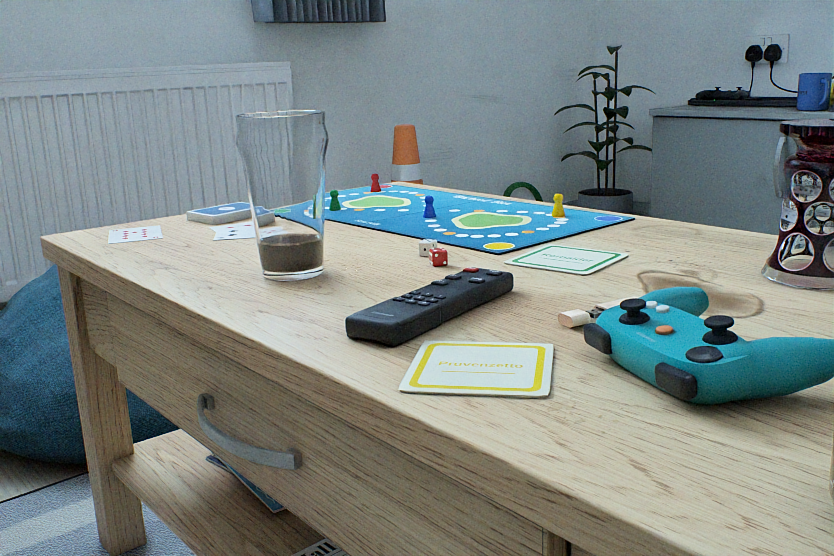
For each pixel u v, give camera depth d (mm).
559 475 407
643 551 363
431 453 473
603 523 378
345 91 2448
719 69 2747
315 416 589
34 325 1476
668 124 2470
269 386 638
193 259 893
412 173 2396
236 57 2213
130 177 2000
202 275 823
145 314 824
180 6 2093
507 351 573
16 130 1823
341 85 2436
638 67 2988
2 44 1854
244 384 673
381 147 2567
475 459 443
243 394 678
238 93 2140
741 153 2307
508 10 2804
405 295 657
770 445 428
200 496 1001
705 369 465
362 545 572
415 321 612
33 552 1145
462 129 2765
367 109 2509
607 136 2787
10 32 1860
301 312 688
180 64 2119
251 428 679
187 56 2127
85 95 1896
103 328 996
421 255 864
